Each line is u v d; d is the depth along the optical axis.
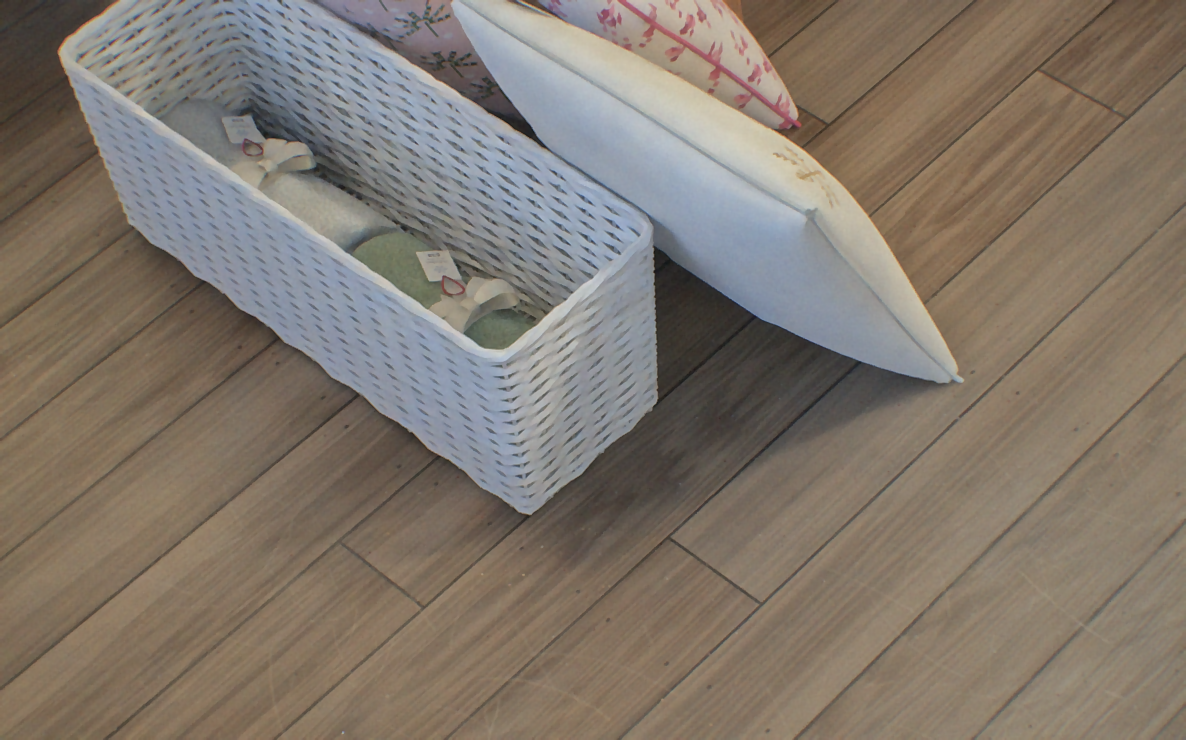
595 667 2.227
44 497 2.393
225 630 2.284
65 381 2.477
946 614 2.228
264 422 2.425
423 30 2.389
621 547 2.301
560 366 2.213
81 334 2.512
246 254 2.392
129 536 2.357
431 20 2.376
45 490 2.398
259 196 2.274
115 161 2.491
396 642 2.261
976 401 2.366
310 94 2.526
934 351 2.344
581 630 2.251
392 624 2.272
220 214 2.370
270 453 2.401
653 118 2.123
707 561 2.284
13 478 2.410
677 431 2.375
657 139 2.120
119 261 2.566
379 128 2.464
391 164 2.615
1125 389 2.360
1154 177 2.514
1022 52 2.634
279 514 2.357
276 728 2.217
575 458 2.331
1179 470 2.299
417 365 2.261
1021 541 2.268
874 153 2.566
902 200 2.525
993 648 2.203
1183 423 2.330
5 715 2.250
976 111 2.589
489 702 2.214
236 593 2.308
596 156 2.188
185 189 2.393
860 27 2.676
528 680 2.225
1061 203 2.504
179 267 2.554
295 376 2.456
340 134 2.530
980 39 2.650
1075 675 2.180
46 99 2.717
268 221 2.292
